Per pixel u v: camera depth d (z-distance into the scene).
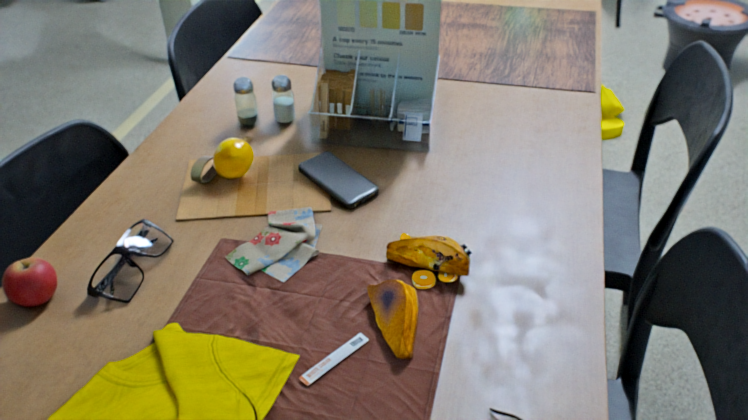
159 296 0.984
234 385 0.845
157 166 1.241
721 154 2.579
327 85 1.273
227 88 1.469
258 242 1.057
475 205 1.139
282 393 0.847
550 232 1.083
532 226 1.095
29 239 1.196
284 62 1.558
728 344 0.943
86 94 3.004
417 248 1.013
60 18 3.646
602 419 0.816
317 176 1.172
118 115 2.862
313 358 0.890
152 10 3.728
